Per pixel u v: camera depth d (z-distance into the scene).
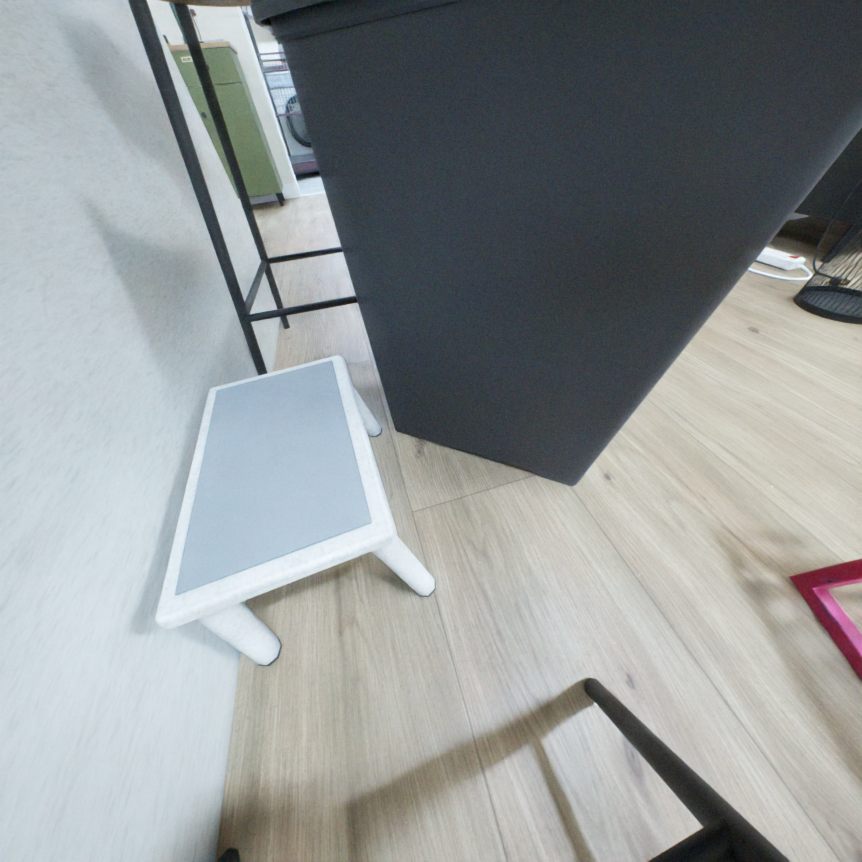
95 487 0.269
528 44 0.186
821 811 0.280
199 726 0.308
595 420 0.390
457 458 0.586
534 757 0.316
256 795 0.313
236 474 0.320
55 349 0.266
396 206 0.293
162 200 0.505
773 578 0.410
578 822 0.286
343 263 1.387
